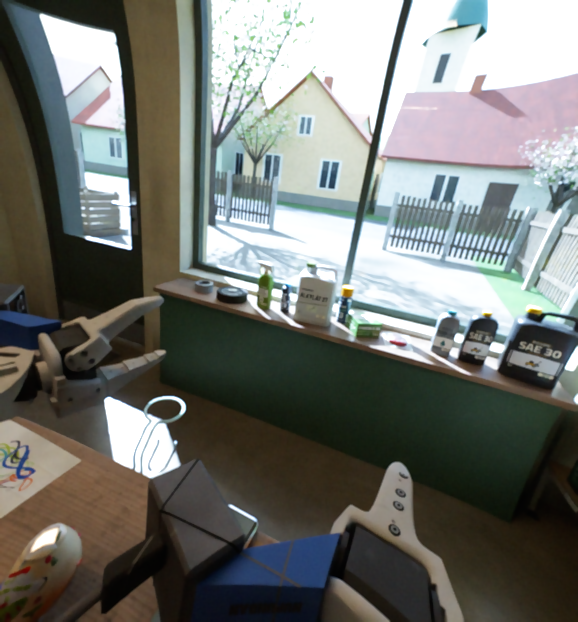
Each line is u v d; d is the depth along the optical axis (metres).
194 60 1.879
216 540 0.123
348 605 0.129
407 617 0.129
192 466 0.149
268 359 1.843
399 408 1.634
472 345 1.502
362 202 1.770
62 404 0.271
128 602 0.375
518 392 1.385
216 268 2.237
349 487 1.638
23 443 0.539
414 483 1.710
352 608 0.129
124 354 2.486
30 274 2.765
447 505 1.620
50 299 2.775
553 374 1.375
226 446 1.782
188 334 2.008
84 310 2.747
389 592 0.134
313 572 0.128
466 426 1.537
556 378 1.378
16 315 0.282
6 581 0.343
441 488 1.676
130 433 1.791
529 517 1.657
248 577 0.122
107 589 0.118
